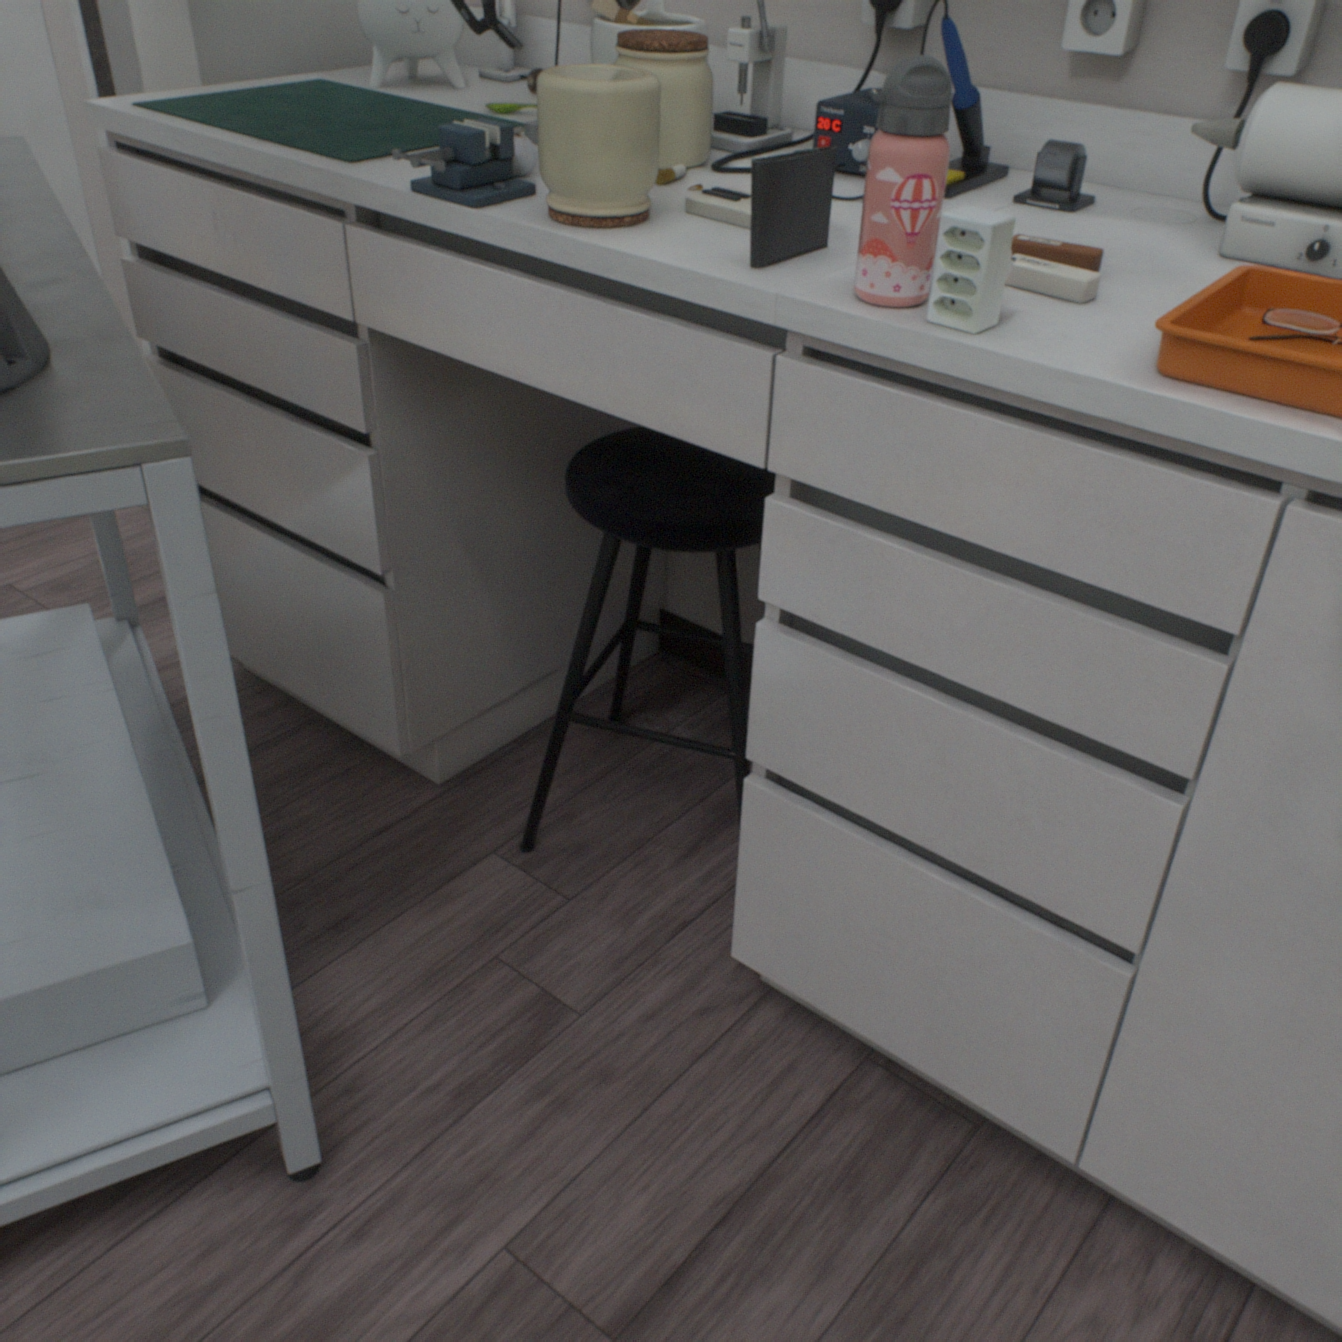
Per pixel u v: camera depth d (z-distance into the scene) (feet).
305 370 5.425
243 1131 4.411
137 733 6.028
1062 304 3.744
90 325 3.762
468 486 5.910
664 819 6.397
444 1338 4.219
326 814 6.350
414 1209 4.593
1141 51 4.750
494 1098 4.990
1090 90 4.913
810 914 4.811
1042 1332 4.303
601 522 5.198
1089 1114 4.338
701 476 5.360
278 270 5.257
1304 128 3.928
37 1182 4.141
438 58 6.123
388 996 5.397
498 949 5.636
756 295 3.810
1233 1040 3.842
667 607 7.547
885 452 3.761
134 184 5.656
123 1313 4.264
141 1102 4.344
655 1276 4.413
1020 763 3.913
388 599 5.793
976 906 4.267
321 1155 4.763
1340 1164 3.787
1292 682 3.277
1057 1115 4.428
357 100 5.822
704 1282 4.401
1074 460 3.400
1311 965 3.576
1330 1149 3.787
